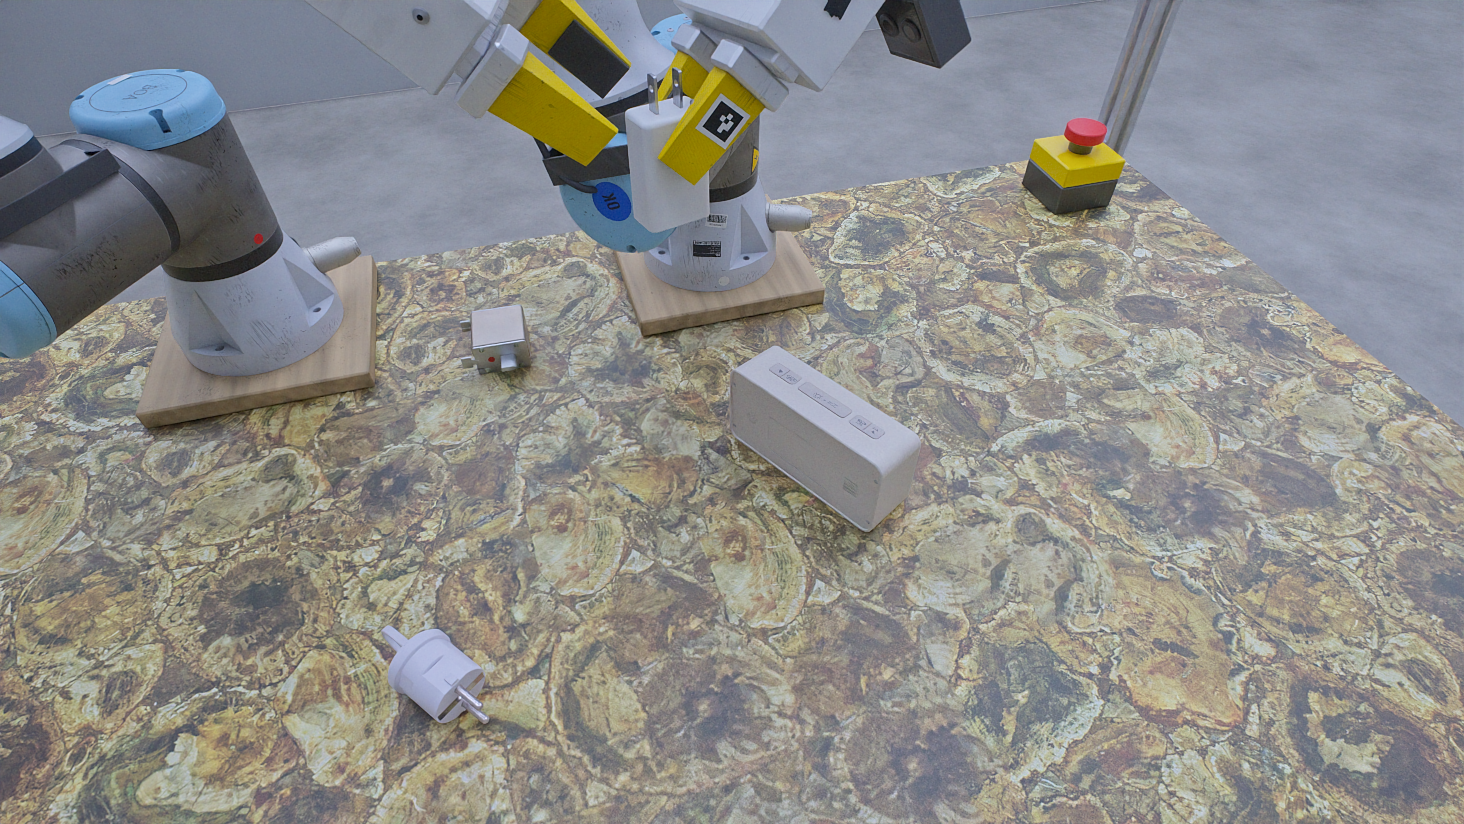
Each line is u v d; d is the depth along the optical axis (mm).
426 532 566
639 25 518
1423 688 487
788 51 332
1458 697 483
